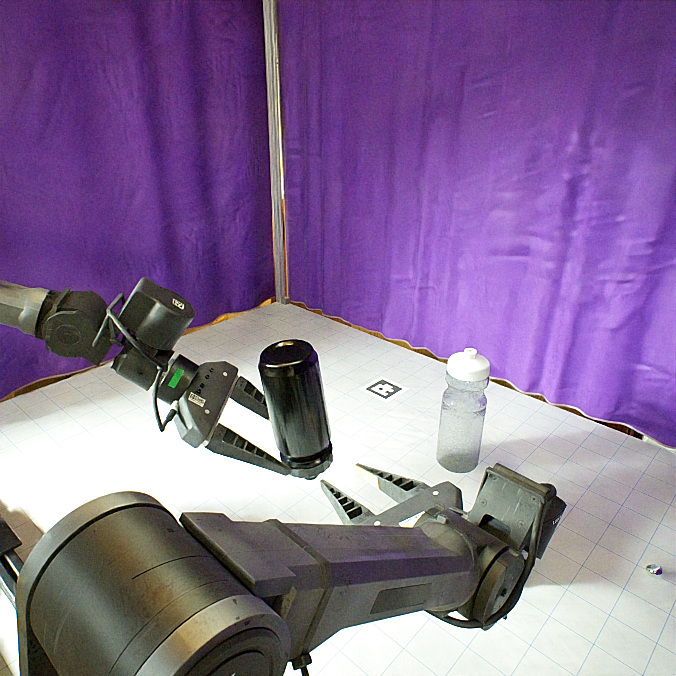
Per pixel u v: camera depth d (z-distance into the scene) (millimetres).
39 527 839
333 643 674
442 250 1232
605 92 924
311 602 231
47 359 1212
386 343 1395
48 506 878
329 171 1371
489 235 1135
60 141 1087
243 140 1389
